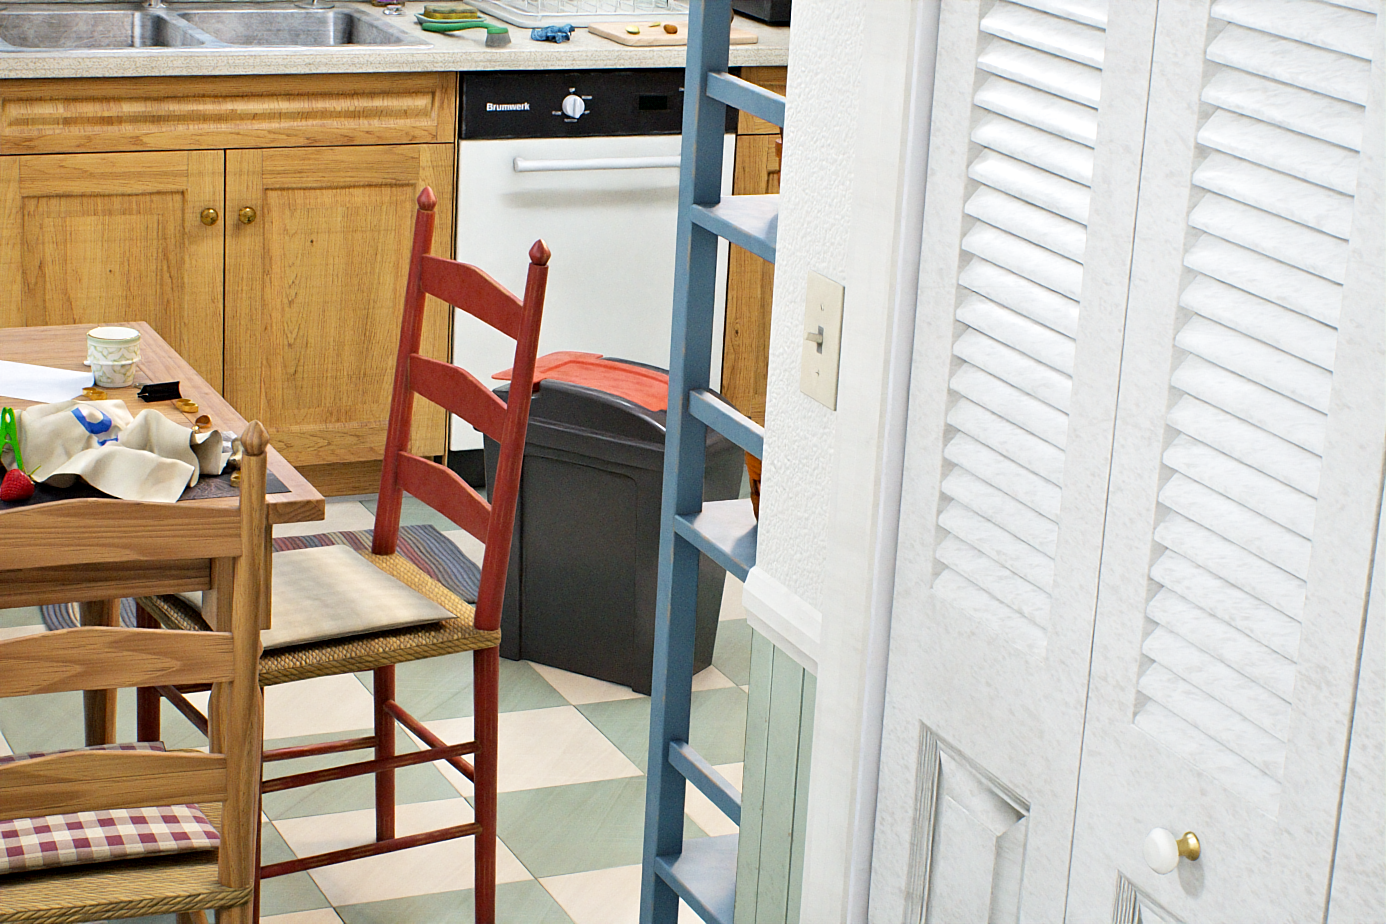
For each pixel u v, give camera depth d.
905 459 2.530
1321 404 1.987
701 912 3.072
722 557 2.957
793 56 2.638
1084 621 2.281
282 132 5.494
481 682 3.902
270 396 5.645
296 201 5.549
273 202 5.533
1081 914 2.318
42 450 3.382
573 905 4.131
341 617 3.816
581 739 4.722
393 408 4.102
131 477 3.344
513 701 4.862
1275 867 2.071
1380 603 1.939
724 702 4.911
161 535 2.907
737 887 2.885
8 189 5.309
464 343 5.769
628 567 4.880
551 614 4.988
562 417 4.853
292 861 3.822
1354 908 1.990
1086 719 2.289
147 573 3.409
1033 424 2.336
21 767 2.961
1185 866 2.177
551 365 4.980
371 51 5.488
